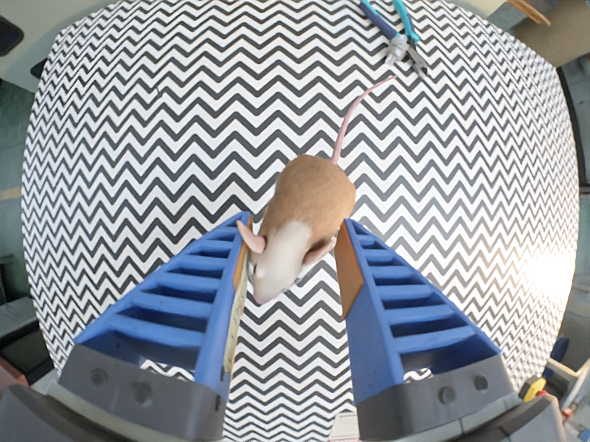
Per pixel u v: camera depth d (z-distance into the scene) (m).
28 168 0.274
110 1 0.298
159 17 0.268
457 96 0.290
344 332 0.305
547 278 0.319
